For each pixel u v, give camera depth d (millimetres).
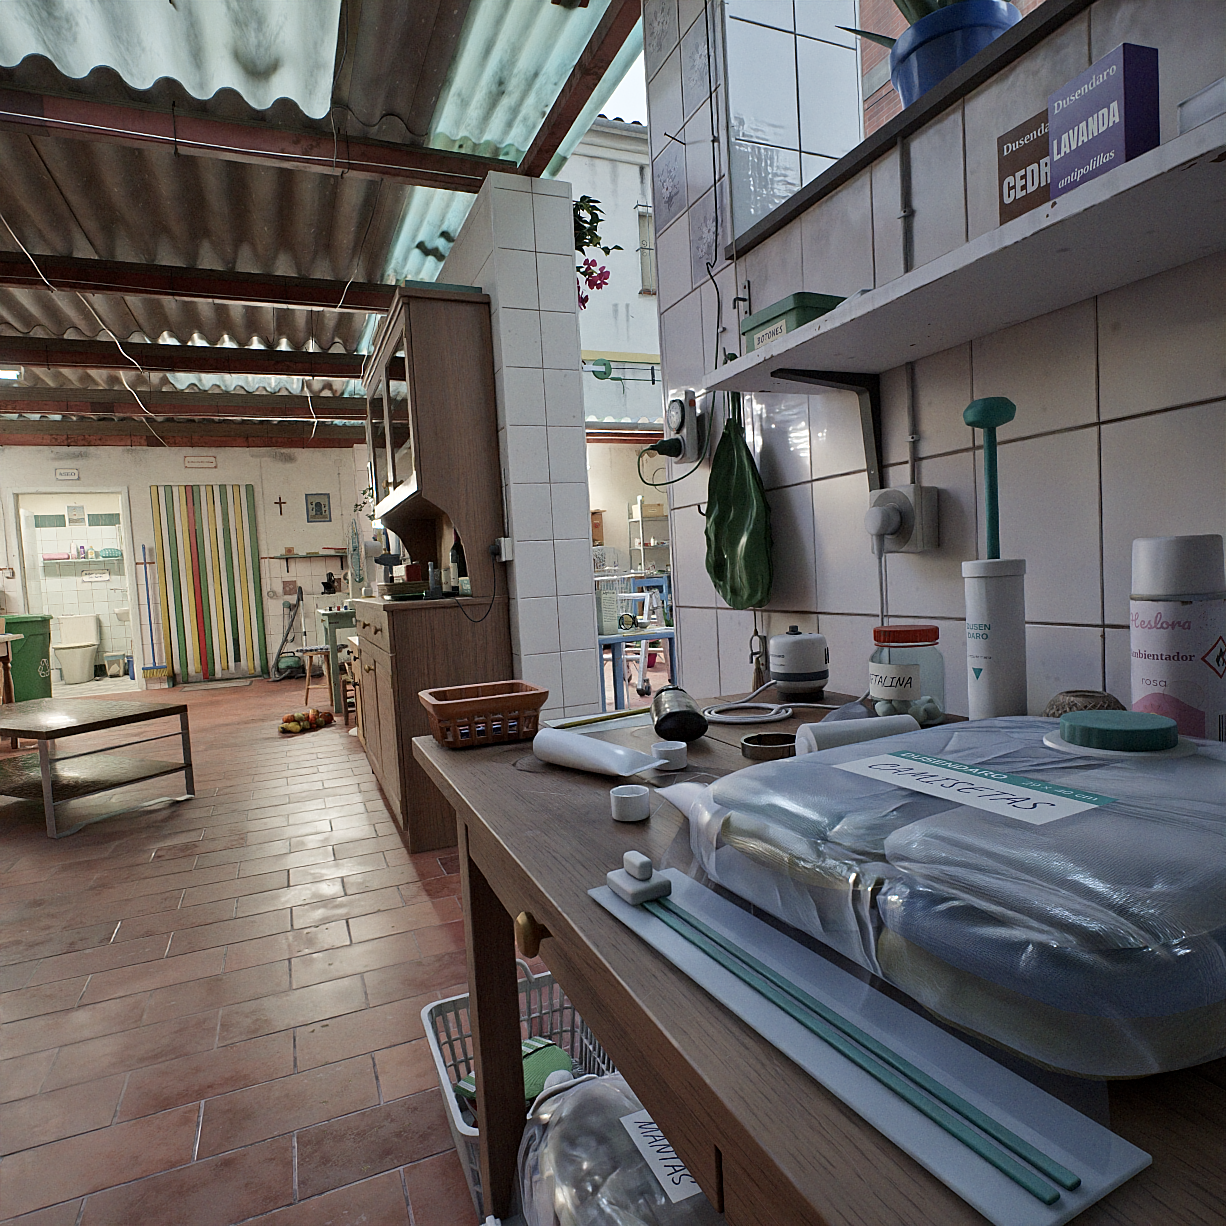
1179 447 707
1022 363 848
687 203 1474
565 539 2824
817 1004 334
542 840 581
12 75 2404
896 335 865
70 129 2480
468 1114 1384
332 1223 1171
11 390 6114
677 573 1626
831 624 1178
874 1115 276
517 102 2708
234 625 8227
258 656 8332
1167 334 709
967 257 664
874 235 1035
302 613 8230
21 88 2432
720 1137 293
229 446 8075
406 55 2493
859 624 1121
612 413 9878
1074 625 816
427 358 2706
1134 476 746
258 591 8307
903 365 1006
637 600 7813
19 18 2253
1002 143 729
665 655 6287
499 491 2822
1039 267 678
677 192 1505
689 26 1420
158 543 7925
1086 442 788
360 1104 1436
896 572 1045
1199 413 690
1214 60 658
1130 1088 282
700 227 1438
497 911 937
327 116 2746
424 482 2715
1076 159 624
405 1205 1197
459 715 891
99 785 3318
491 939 935
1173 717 618
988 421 763
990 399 760
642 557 9662
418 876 2527
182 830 3162
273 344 5400
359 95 2637
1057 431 818
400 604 2684
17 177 2999
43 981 1969
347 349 5614
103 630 9513
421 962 1957
